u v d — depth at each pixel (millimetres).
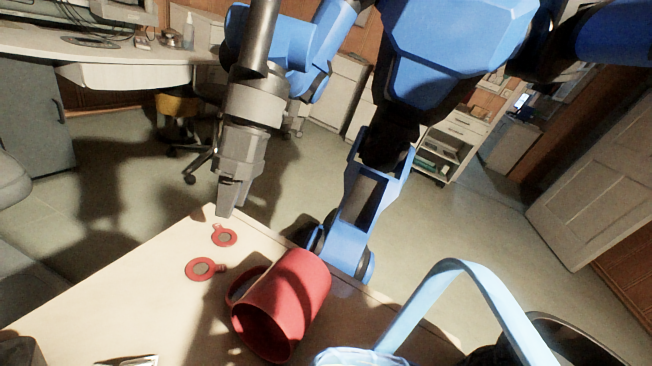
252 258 380
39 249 998
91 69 1084
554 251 2391
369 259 674
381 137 678
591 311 1834
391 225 1905
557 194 2651
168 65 1382
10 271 860
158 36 1697
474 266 151
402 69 553
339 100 2896
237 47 348
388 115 664
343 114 2942
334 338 321
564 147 3622
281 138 2525
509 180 3973
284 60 340
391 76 576
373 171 679
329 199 1923
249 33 295
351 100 2917
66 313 258
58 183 1266
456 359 353
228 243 385
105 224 1163
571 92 3396
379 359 207
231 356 270
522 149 3844
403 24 501
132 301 283
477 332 1345
